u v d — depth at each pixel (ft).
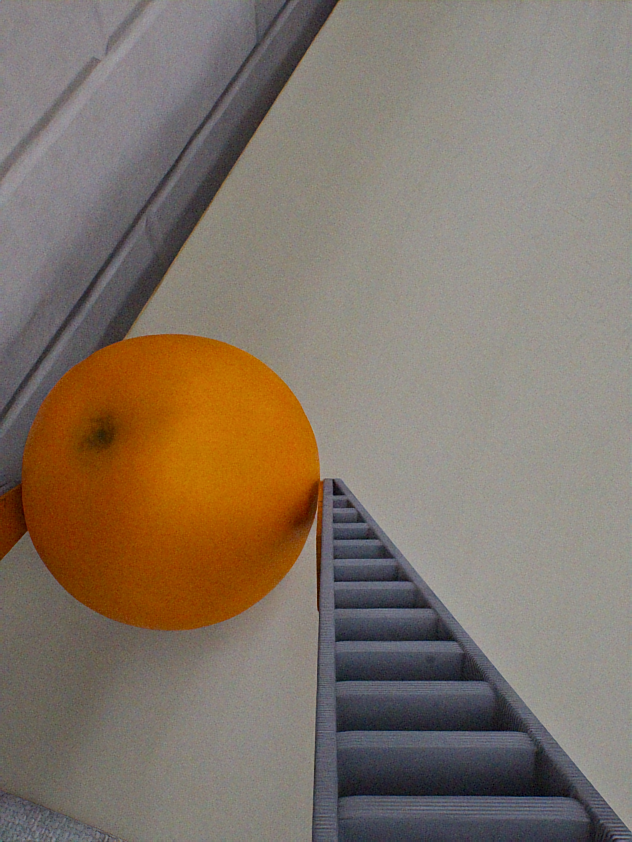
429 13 0.953
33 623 0.574
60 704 0.547
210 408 0.429
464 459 0.650
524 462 0.650
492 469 0.646
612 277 0.752
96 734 0.538
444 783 0.207
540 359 0.702
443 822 0.176
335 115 0.857
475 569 0.603
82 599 0.458
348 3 0.959
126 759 0.530
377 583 0.317
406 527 0.619
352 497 0.450
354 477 0.639
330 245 0.763
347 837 0.179
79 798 0.518
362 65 0.901
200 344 0.475
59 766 0.527
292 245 0.762
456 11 0.956
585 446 0.659
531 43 0.929
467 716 0.232
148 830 0.509
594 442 0.661
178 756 0.532
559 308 0.731
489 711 0.232
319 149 0.830
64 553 0.428
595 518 0.626
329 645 0.261
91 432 0.436
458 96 0.878
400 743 0.205
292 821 0.514
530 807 0.179
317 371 0.690
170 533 0.408
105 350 0.471
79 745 0.534
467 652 0.255
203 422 0.423
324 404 0.673
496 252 0.764
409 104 0.869
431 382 0.687
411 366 0.695
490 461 0.650
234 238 0.765
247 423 0.440
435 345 0.707
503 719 0.226
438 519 0.623
